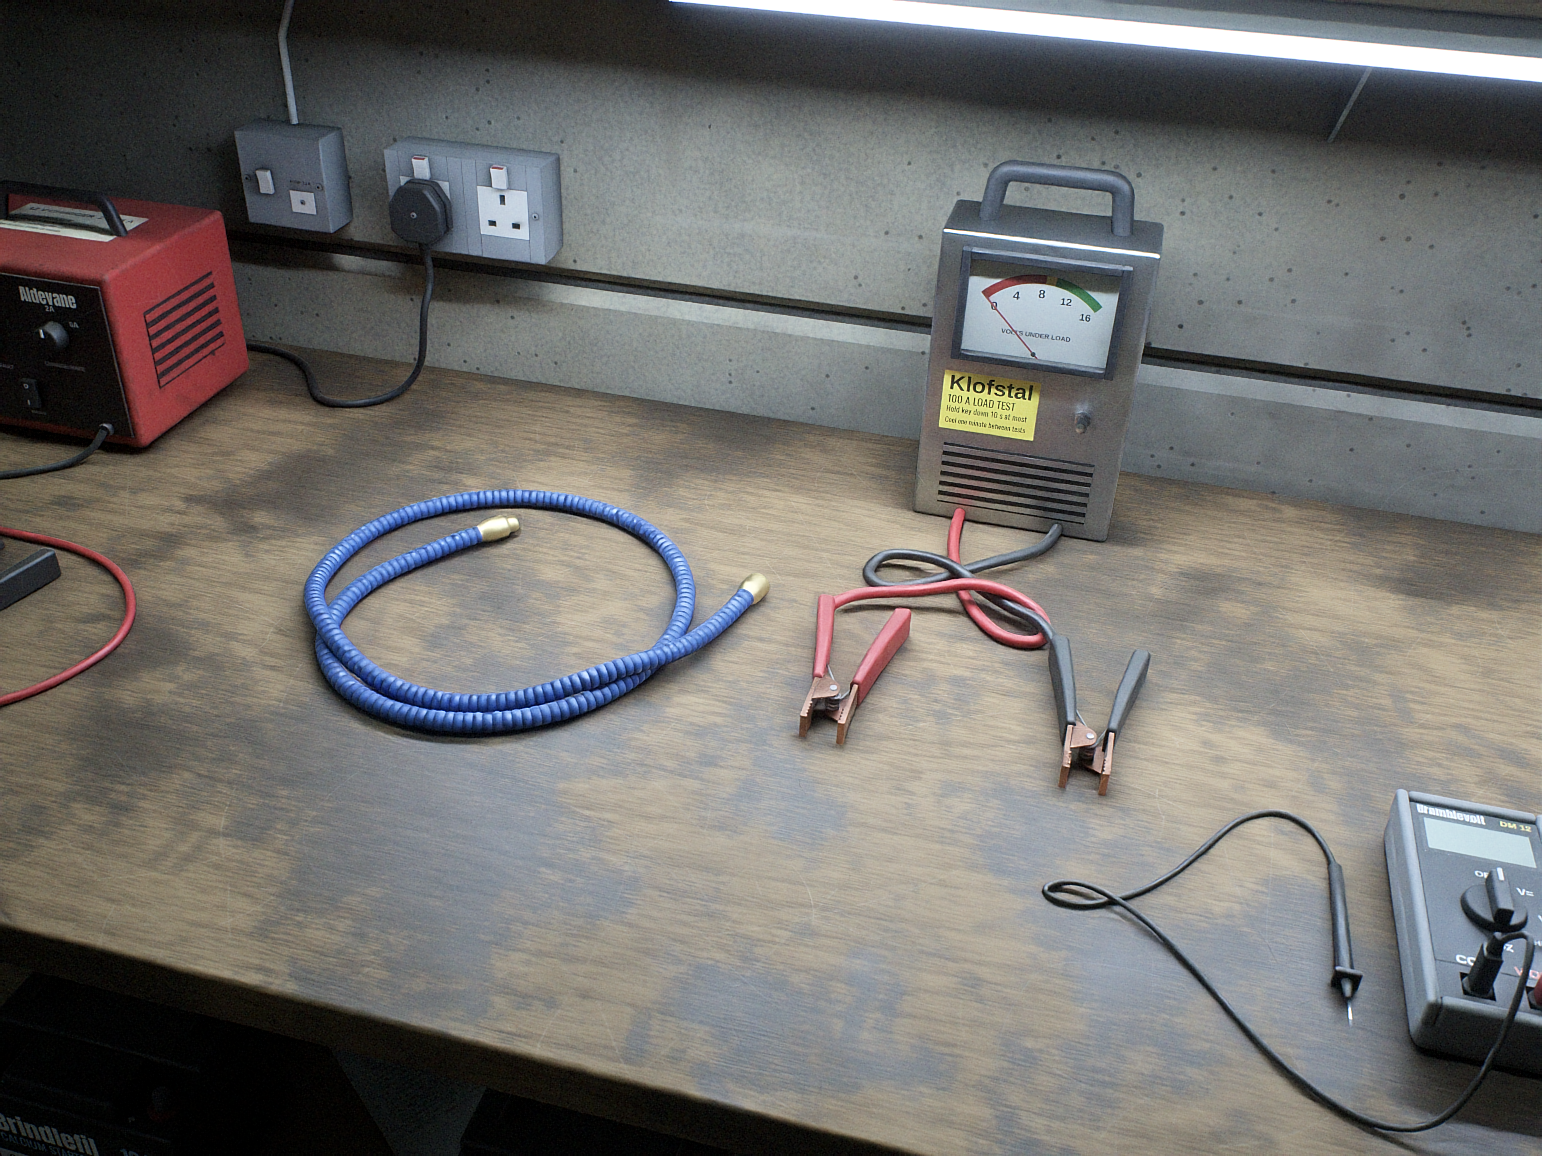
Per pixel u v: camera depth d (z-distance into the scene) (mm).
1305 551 1175
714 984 781
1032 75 1129
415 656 1018
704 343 1329
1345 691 1019
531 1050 741
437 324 1393
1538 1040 732
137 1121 1362
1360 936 825
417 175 1257
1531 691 1026
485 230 1273
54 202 1287
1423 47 838
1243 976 798
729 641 1045
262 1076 1502
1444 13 826
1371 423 1205
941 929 819
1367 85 1071
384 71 1269
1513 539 1202
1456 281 1128
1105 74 1115
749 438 1308
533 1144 1325
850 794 912
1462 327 1145
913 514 1205
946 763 940
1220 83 1097
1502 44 827
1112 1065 745
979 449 1159
